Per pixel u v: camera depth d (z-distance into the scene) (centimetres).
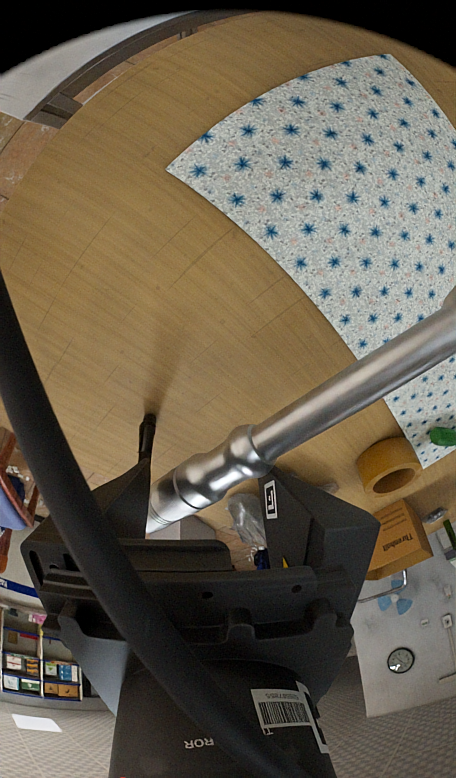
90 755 117.0
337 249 17.4
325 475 44.5
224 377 27.6
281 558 11.0
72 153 8.7
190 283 19.6
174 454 36.4
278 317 22.8
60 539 6.3
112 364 24.6
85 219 13.6
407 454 35.8
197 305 21.2
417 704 157.1
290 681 5.4
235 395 29.6
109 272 17.6
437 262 17.1
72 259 15.9
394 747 99.0
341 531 7.6
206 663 5.3
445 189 10.8
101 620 5.5
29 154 32.8
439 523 83.1
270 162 11.7
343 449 39.4
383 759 87.8
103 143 8.8
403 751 87.3
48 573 5.8
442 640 180.9
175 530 206.2
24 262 14.7
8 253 13.4
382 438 38.3
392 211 14.0
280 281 20.1
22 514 126.6
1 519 117.4
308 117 8.2
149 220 14.9
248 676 5.1
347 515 8.3
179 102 7.0
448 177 9.7
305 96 6.5
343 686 353.7
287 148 10.7
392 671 195.8
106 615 5.5
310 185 13.1
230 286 20.2
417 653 191.8
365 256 17.7
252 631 5.3
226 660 5.4
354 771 85.3
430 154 8.4
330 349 25.8
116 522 9.1
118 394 27.6
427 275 18.4
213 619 5.7
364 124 7.8
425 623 202.3
